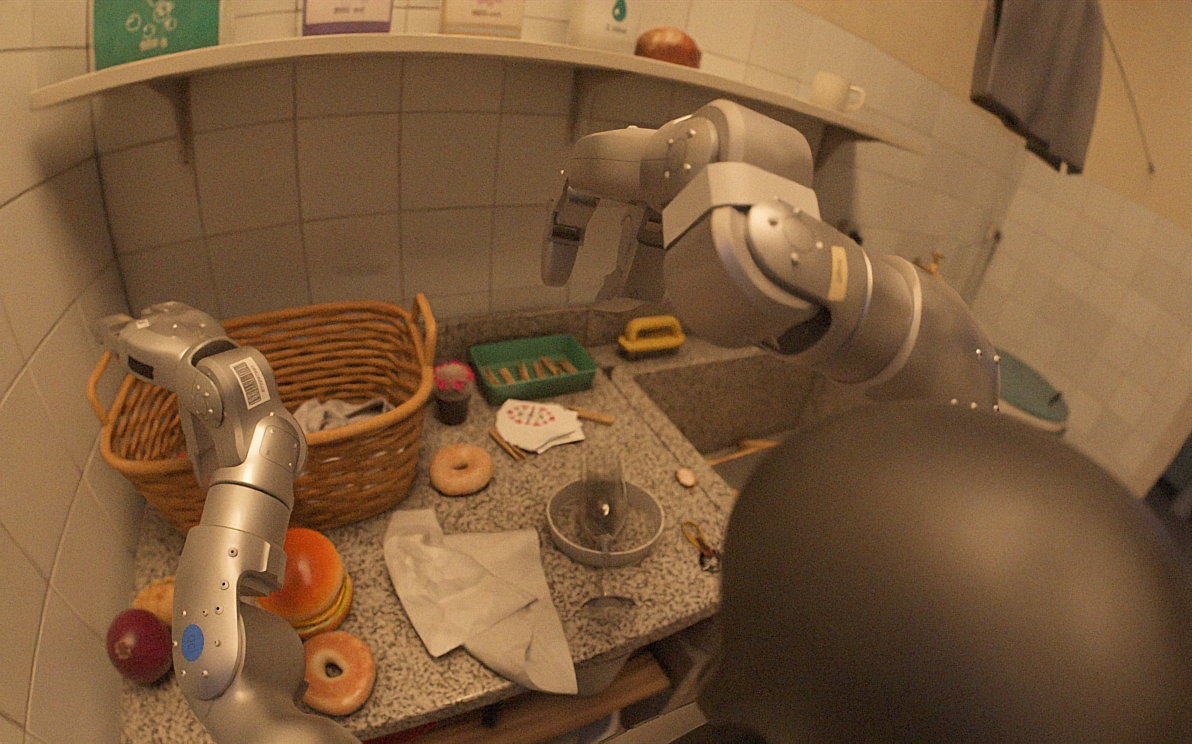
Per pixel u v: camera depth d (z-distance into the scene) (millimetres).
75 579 296
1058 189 1369
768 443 1125
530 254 827
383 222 672
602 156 245
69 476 326
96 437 397
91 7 266
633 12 530
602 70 597
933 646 64
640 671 870
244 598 429
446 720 729
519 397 782
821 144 966
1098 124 1136
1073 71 417
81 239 370
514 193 748
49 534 270
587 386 838
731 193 165
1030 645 55
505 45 441
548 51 465
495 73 617
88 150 358
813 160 990
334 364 659
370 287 720
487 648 436
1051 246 1458
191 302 573
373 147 600
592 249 880
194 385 255
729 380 1061
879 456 92
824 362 195
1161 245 1052
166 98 365
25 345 265
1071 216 1351
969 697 57
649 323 921
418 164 647
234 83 446
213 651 187
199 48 323
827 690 77
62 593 268
